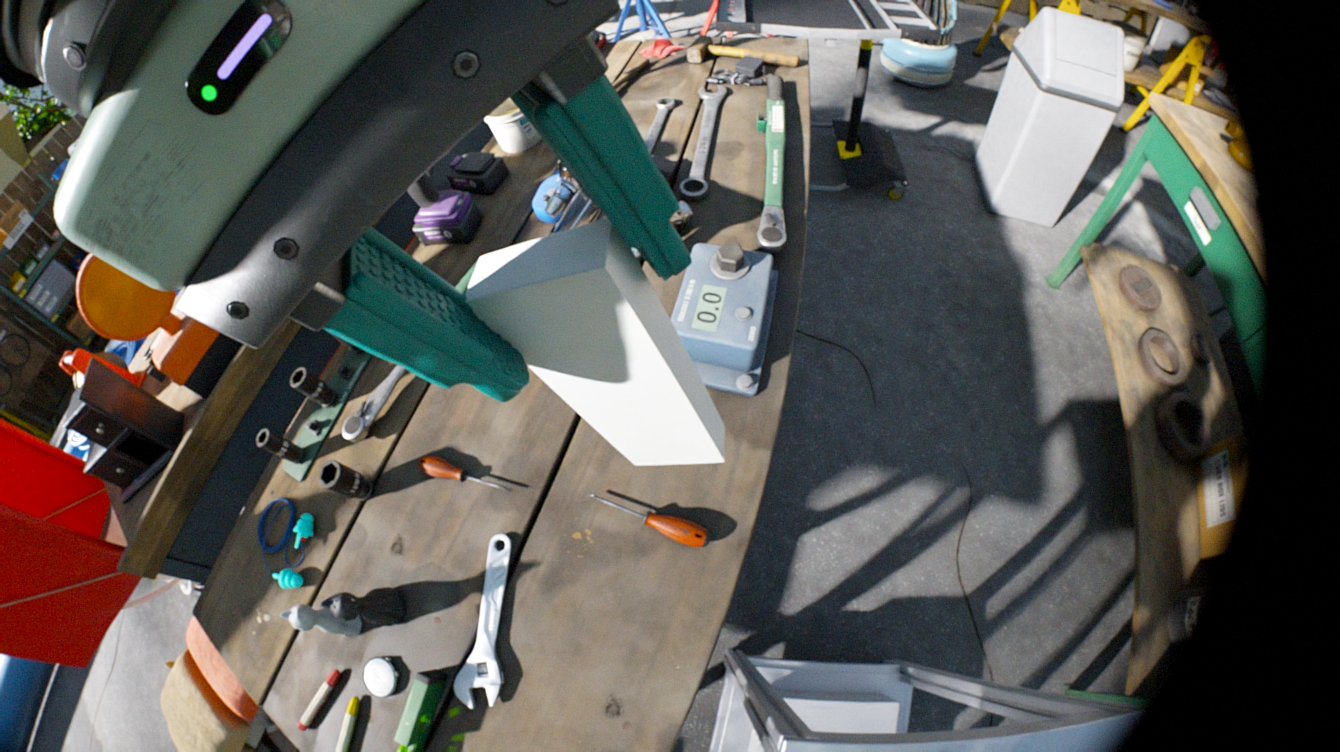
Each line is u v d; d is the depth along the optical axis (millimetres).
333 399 681
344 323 95
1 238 2132
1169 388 529
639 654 371
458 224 790
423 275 123
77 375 743
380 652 434
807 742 256
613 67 1116
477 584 463
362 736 369
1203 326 517
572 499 496
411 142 64
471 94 62
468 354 118
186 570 605
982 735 192
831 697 607
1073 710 181
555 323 135
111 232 51
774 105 774
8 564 387
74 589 503
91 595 535
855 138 1539
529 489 518
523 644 408
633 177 96
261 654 456
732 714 693
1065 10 1045
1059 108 842
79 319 2779
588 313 128
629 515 465
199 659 894
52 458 666
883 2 1168
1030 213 1174
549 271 122
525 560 466
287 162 58
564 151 87
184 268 62
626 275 123
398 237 1008
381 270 106
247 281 68
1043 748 146
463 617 442
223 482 686
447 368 117
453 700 383
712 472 464
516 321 139
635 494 477
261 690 422
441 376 119
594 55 72
